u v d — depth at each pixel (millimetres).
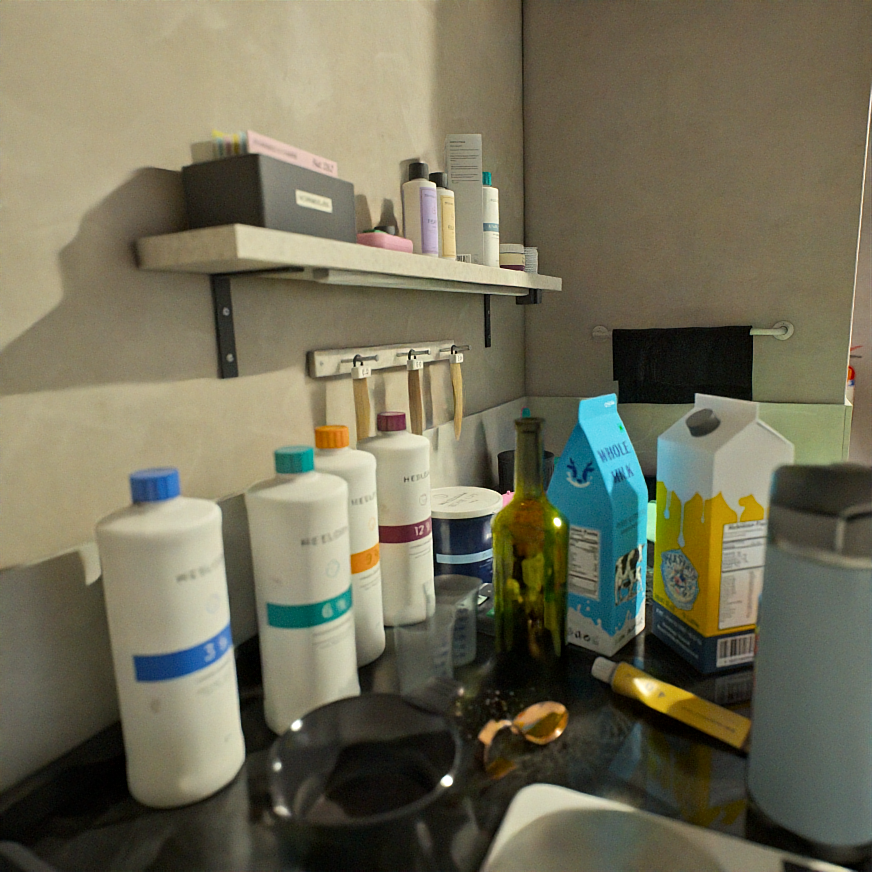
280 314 684
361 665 641
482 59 1096
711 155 1130
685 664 628
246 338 642
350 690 550
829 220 1065
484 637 695
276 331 680
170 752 452
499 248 1039
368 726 484
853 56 1012
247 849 421
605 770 484
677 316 1204
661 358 1177
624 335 1198
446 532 795
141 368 537
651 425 1253
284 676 523
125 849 425
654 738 519
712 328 1131
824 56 1029
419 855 404
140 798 463
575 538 650
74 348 484
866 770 376
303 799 441
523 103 1271
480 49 1086
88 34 480
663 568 661
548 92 1244
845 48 1015
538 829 384
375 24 809
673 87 1140
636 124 1179
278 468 517
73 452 488
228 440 628
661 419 1242
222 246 477
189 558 440
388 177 856
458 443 1075
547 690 591
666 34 1130
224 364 611
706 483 582
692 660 624
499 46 1156
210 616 458
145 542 422
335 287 767
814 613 370
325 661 525
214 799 467
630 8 1150
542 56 1237
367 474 621
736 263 1142
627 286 1238
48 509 474
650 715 549
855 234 1051
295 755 446
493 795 462
